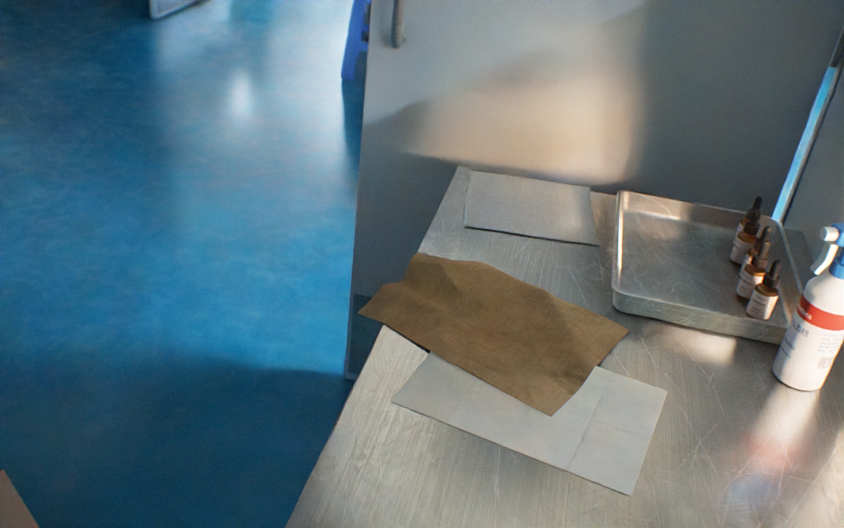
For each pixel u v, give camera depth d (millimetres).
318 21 5019
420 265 1216
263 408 2074
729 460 981
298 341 2321
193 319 2355
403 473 907
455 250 1333
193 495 1815
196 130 3465
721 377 1120
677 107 1673
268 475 1888
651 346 1164
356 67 4371
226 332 2321
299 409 2085
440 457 934
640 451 977
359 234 1961
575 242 1400
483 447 955
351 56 4158
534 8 1627
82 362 2148
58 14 4589
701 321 1202
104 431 1949
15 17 4464
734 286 1323
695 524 890
